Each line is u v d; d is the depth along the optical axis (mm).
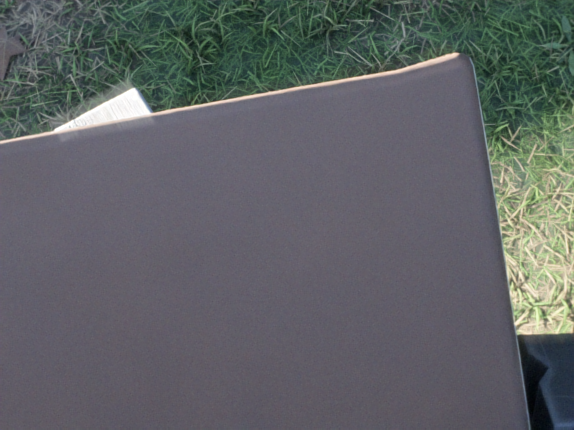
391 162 82
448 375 84
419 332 83
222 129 83
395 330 83
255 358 84
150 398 85
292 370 84
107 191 83
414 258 83
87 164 83
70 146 83
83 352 85
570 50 1266
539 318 1118
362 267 83
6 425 85
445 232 83
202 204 83
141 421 85
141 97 613
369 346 84
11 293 84
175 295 84
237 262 83
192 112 83
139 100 612
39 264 84
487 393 84
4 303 84
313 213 83
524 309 1130
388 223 83
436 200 82
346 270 83
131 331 84
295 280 83
